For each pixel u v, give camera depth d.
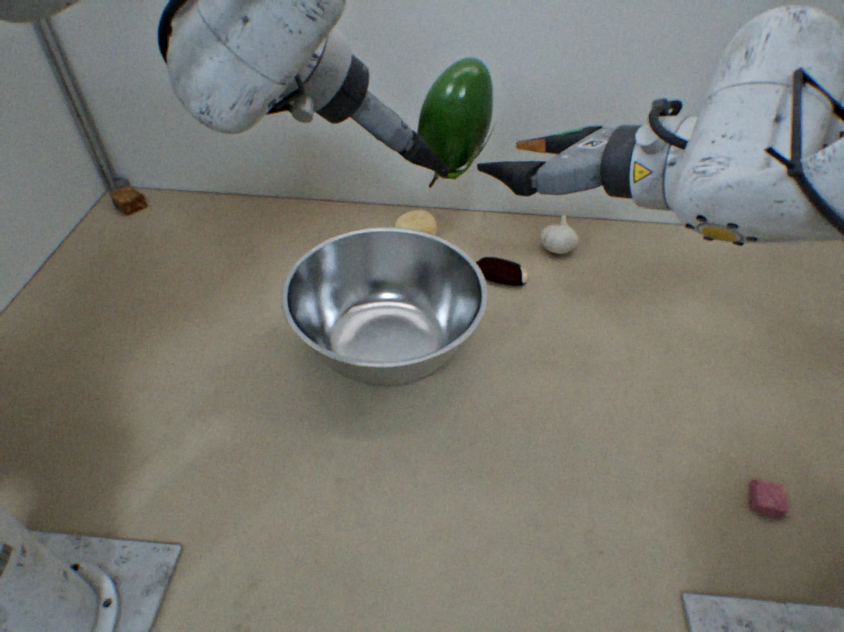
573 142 0.557
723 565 0.585
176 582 0.560
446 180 0.984
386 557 0.582
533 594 0.560
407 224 0.908
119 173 1.031
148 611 0.532
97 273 0.880
